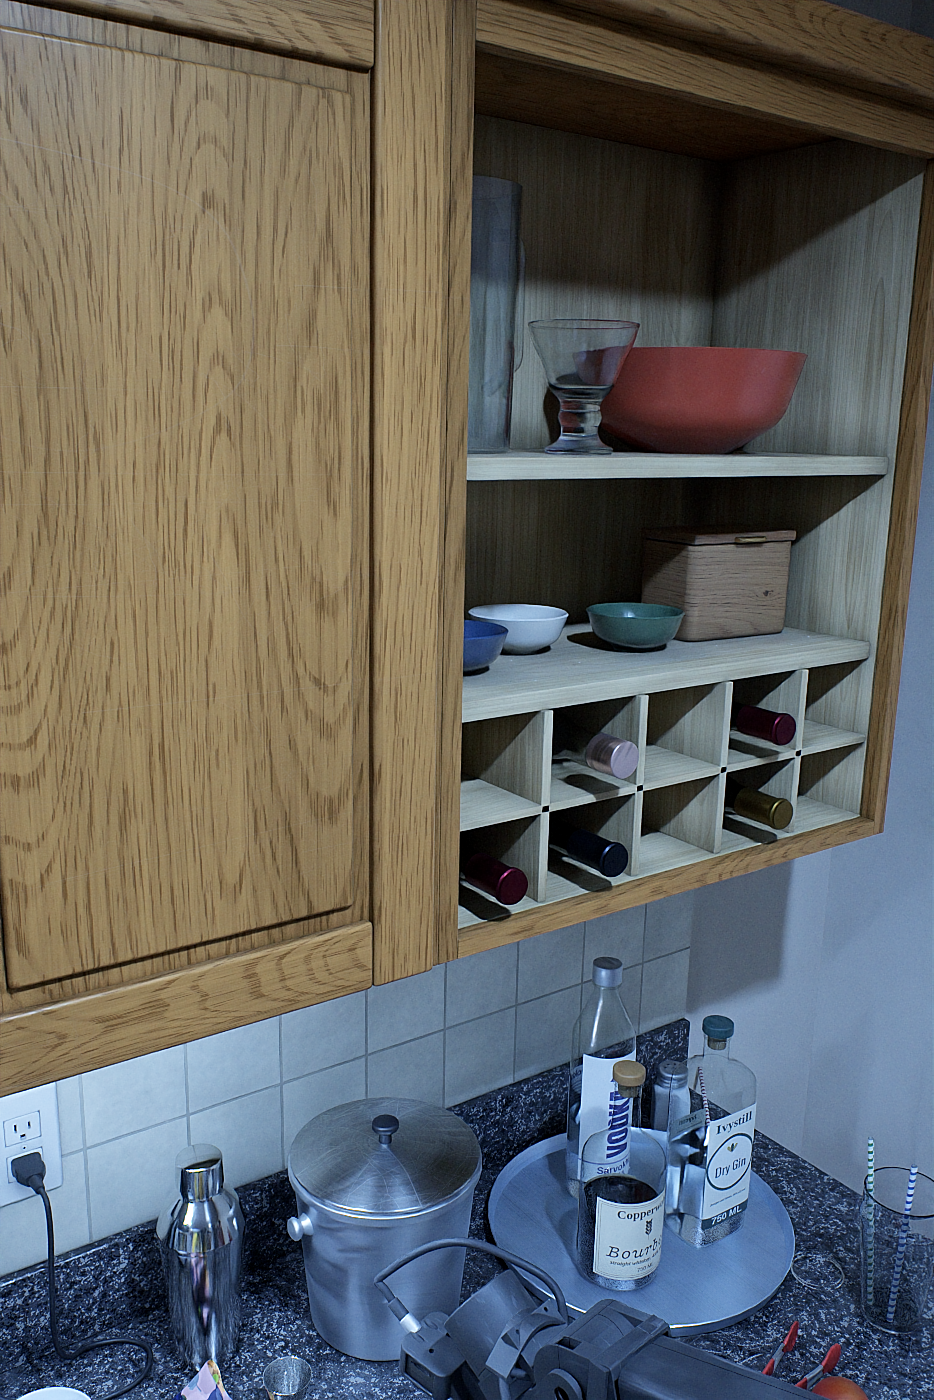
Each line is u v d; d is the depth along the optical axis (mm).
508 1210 1394
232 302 747
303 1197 1139
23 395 686
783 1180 1463
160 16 685
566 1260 1312
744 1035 1767
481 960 1413
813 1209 1409
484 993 1427
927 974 1687
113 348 710
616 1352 736
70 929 769
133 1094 1177
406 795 903
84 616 733
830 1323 1229
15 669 715
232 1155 1261
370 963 916
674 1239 1349
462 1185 1144
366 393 822
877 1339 1208
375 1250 1121
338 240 780
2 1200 1113
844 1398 1051
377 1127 1180
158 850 794
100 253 695
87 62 669
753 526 1351
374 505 837
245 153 732
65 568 720
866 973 1774
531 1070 1502
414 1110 1256
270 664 815
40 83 657
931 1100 1706
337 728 857
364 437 828
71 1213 1164
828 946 1827
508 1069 1477
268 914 855
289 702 830
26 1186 1091
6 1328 1134
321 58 749
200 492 761
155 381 729
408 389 832
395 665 873
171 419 740
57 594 721
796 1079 1872
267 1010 869
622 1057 1355
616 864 1074
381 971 924
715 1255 1324
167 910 807
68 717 740
